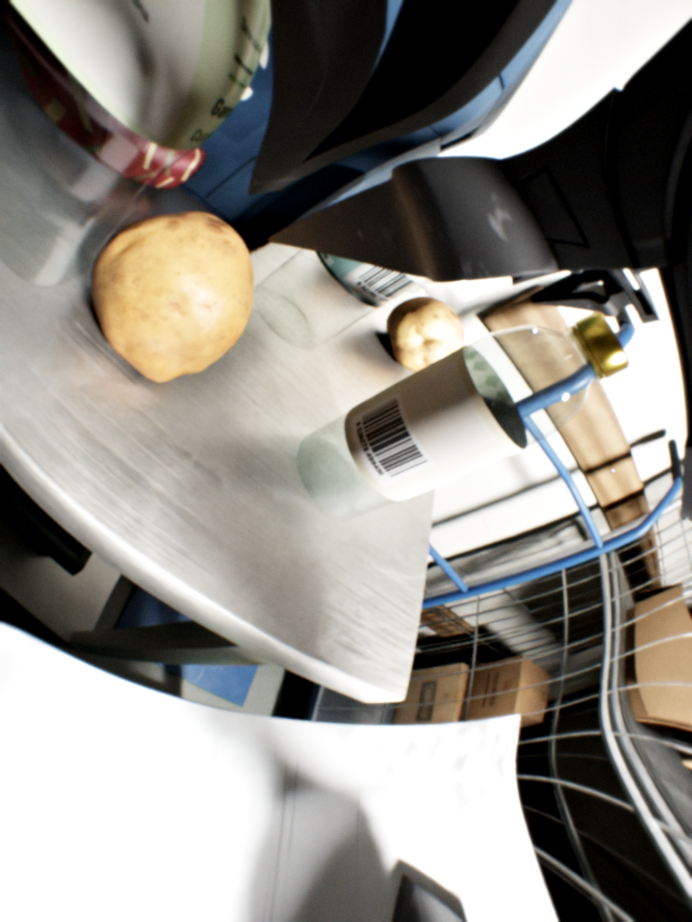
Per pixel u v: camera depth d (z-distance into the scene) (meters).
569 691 1.899
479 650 1.439
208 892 0.131
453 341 0.371
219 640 0.281
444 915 0.198
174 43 0.086
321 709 0.981
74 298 0.169
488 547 1.045
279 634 0.183
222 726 0.180
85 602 0.660
